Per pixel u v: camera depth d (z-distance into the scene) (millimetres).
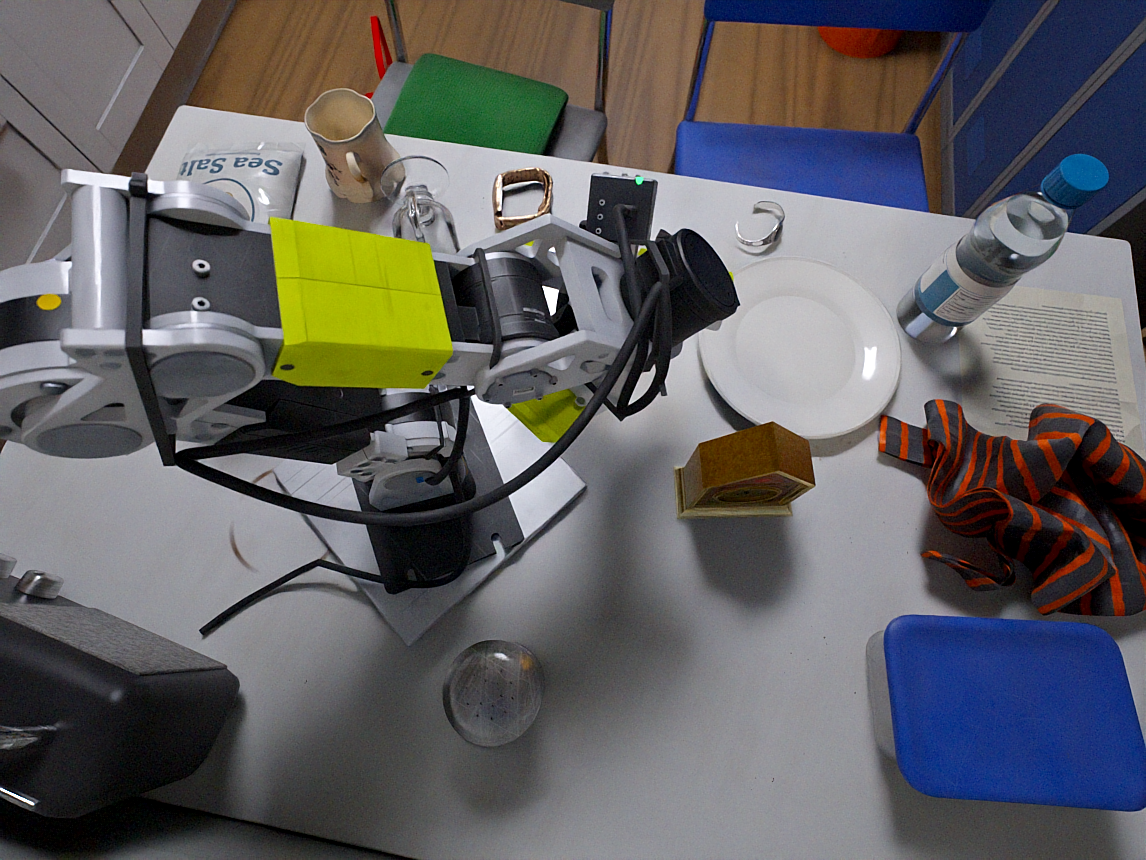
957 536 564
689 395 612
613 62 1729
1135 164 941
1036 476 516
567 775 504
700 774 503
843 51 1725
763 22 904
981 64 1462
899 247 666
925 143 1624
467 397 361
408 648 537
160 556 566
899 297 646
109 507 581
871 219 678
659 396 612
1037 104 1213
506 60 1736
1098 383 611
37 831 423
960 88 1546
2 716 381
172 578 559
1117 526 522
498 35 1768
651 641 537
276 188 661
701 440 597
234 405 310
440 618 540
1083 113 1077
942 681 461
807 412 593
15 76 1198
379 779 504
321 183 702
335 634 542
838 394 603
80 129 1342
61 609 478
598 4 910
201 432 316
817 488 580
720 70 1715
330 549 566
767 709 518
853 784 499
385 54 1427
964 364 620
